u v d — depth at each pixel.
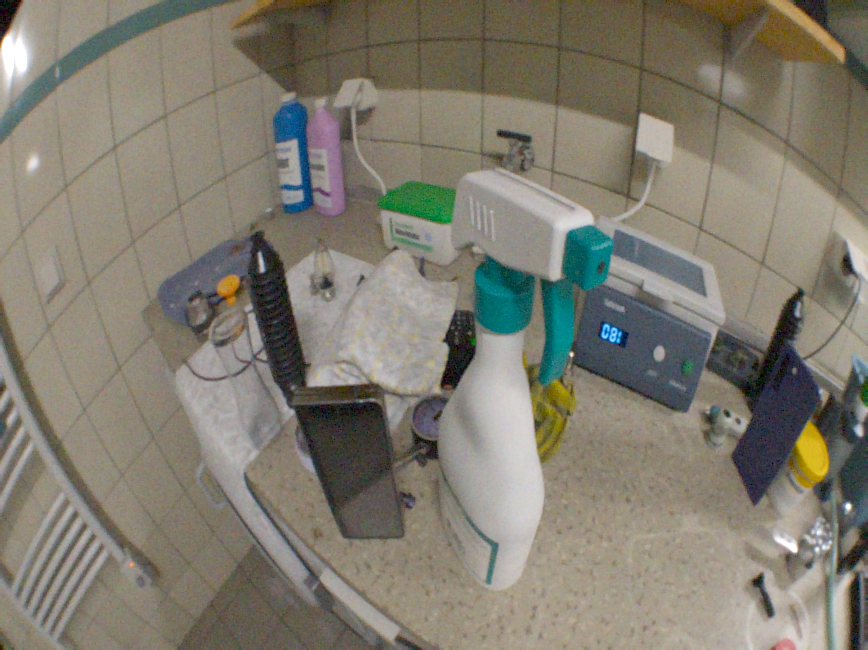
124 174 0.462
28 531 0.212
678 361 0.395
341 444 0.248
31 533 0.223
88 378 0.463
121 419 0.575
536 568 0.303
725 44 0.324
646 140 0.446
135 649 0.547
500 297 0.175
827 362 0.403
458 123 0.683
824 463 0.228
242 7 0.576
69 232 0.348
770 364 0.359
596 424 0.417
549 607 0.275
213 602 0.929
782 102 0.303
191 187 0.659
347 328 0.426
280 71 0.780
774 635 0.184
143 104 0.445
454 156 0.725
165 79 0.475
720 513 0.311
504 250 0.161
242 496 0.414
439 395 0.410
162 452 0.720
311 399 0.227
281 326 0.358
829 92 0.212
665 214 0.546
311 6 0.623
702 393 0.443
